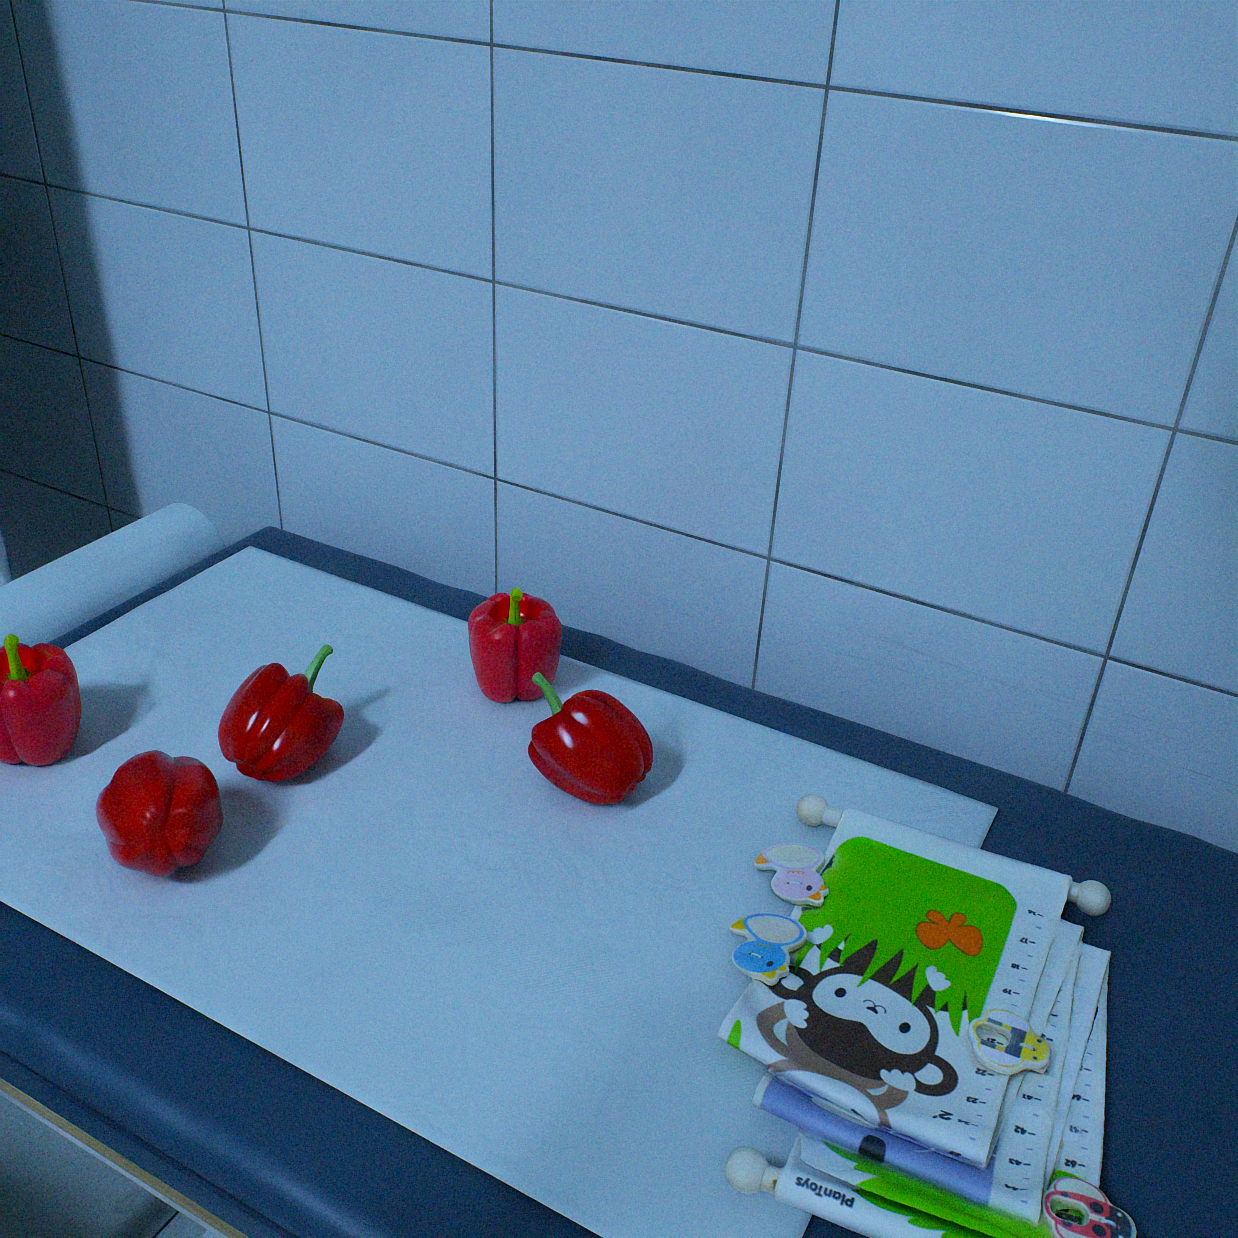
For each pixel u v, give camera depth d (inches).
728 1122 28.97
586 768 36.83
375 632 46.32
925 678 43.43
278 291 50.27
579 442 46.23
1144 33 31.69
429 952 33.01
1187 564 37.18
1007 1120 28.90
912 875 35.54
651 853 36.70
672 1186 27.50
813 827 38.02
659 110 38.95
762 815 38.38
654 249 41.18
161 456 58.60
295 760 37.72
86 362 58.23
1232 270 33.11
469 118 42.41
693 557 46.02
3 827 36.38
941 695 43.42
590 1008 31.63
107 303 55.66
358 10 42.66
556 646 41.76
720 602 46.33
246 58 45.88
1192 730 39.44
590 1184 27.45
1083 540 38.42
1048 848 37.88
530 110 41.15
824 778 40.10
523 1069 29.97
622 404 44.54
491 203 43.49
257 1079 29.62
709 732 41.94
